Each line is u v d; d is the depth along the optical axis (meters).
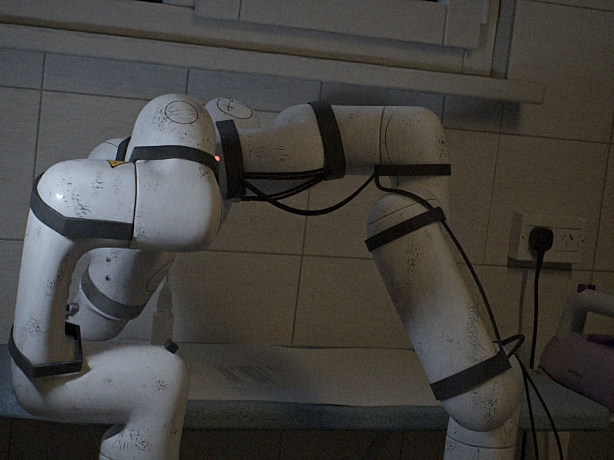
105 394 1.432
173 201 1.347
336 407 1.781
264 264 2.120
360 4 2.139
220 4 2.058
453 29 2.203
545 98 2.255
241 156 1.645
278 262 2.128
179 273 2.072
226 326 2.112
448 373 1.568
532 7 2.222
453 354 1.563
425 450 2.271
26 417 1.672
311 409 1.764
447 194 1.677
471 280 2.255
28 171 1.968
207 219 1.358
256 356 2.000
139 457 1.450
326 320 2.171
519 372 1.656
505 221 2.262
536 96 2.168
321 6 2.116
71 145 1.985
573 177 2.297
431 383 1.585
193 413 1.703
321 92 2.112
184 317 2.085
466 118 2.208
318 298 2.161
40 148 1.969
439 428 1.834
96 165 1.347
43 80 1.957
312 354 2.048
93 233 1.332
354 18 2.139
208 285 2.092
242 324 2.121
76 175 1.333
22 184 1.968
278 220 2.117
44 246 1.340
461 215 2.231
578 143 2.290
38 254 1.346
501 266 2.272
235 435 2.144
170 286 2.070
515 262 2.280
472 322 1.565
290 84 2.092
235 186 1.658
